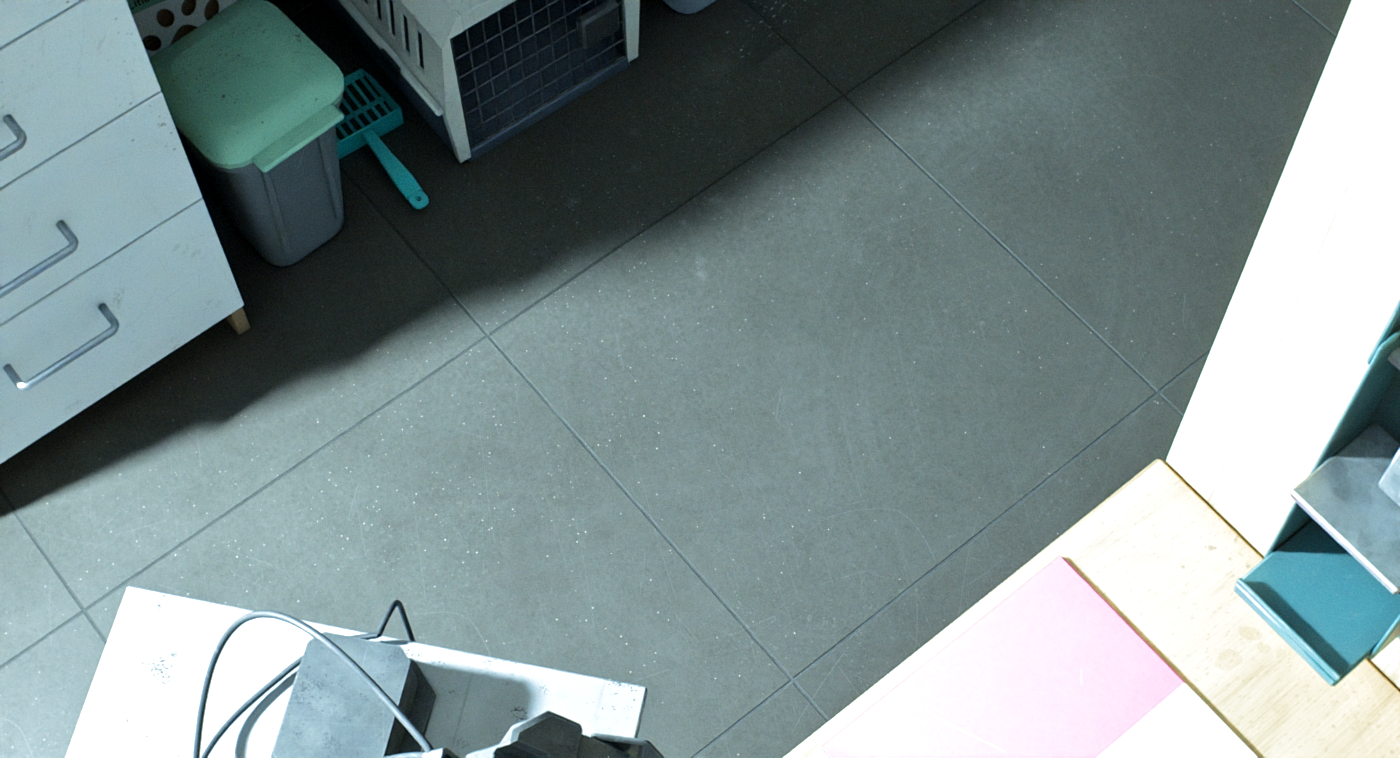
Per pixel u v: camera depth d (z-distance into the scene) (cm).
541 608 241.5
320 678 152.4
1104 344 257.8
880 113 276.5
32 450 253.4
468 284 264.2
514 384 256.7
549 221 268.8
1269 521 141.6
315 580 243.8
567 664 237.9
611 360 258.1
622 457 251.3
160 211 229.6
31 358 232.8
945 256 264.9
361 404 255.7
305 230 261.3
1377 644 129.1
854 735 138.6
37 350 232.5
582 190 271.2
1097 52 281.0
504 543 245.8
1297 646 130.5
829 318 260.6
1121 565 144.8
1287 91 277.1
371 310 262.5
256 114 238.6
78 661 239.2
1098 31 282.9
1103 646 141.5
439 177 272.7
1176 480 148.0
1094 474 248.8
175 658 159.2
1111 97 277.1
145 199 226.4
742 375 256.7
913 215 268.1
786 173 271.9
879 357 257.6
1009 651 141.4
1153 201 268.5
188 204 232.1
